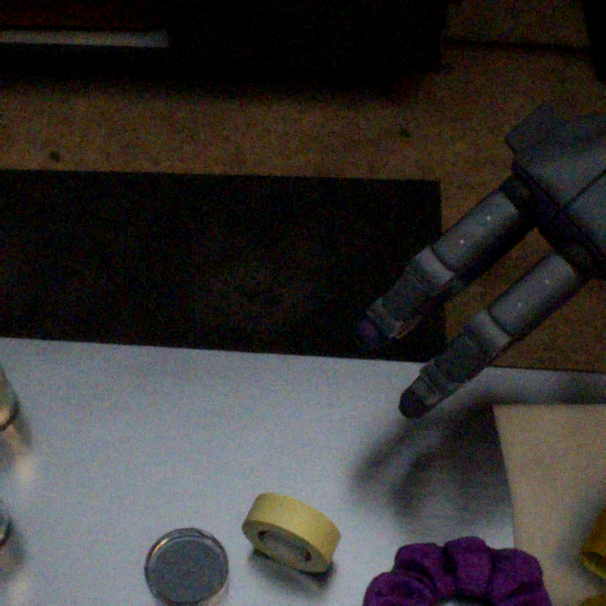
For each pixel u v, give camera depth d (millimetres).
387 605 602
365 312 1829
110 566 636
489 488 658
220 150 2070
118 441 686
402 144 2064
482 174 2012
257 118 2118
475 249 549
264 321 1826
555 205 535
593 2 2287
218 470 671
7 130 2123
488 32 2247
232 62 2000
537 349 1780
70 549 643
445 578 610
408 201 1972
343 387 704
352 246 1914
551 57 2196
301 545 602
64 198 2006
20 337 736
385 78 2174
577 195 528
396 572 620
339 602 619
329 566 632
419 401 601
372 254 1903
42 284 1888
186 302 1855
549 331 1800
